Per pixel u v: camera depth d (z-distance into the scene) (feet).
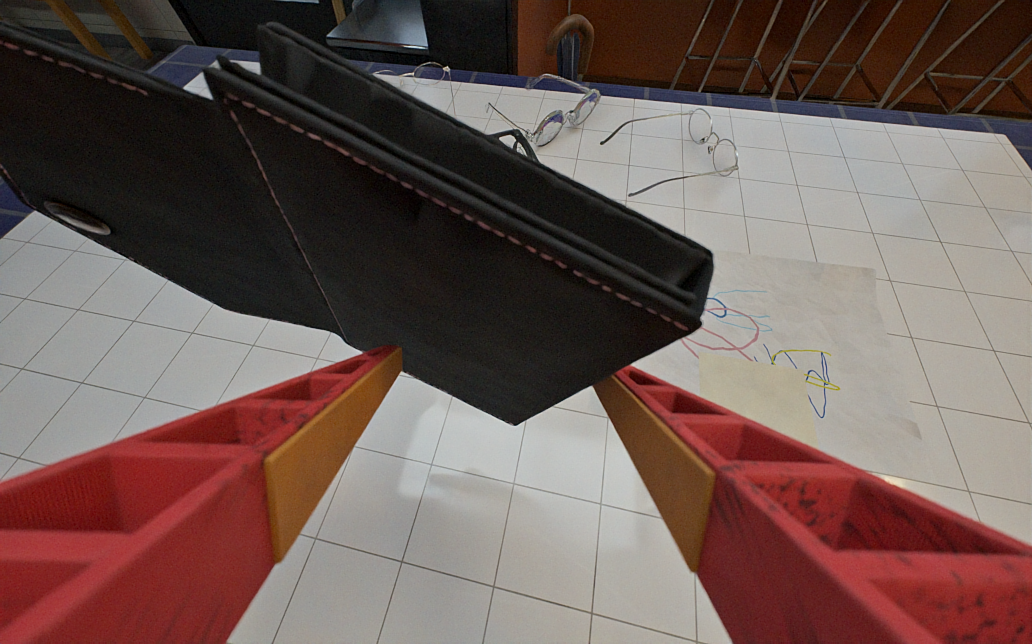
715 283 1.327
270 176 0.227
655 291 0.179
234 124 0.197
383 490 1.005
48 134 0.235
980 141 1.703
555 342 0.258
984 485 0.981
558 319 0.231
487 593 0.885
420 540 0.944
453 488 1.004
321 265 0.314
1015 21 4.744
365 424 0.269
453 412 1.110
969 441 1.038
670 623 0.850
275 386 0.235
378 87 0.188
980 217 1.465
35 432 1.105
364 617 0.867
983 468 1.002
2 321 1.309
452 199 0.177
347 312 0.396
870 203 1.517
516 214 0.180
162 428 0.173
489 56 2.423
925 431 1.055
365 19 3.267
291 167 0.210
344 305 0.380
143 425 1.109
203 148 0.225
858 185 1.572
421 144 0.199
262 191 0.246
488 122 1.857
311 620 0.866
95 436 1.096
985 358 1.163
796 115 1.834
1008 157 1.643
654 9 5.383
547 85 2.031
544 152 1.727
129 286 1.377
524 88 2.020
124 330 1.280
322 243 0.276
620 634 0.842
